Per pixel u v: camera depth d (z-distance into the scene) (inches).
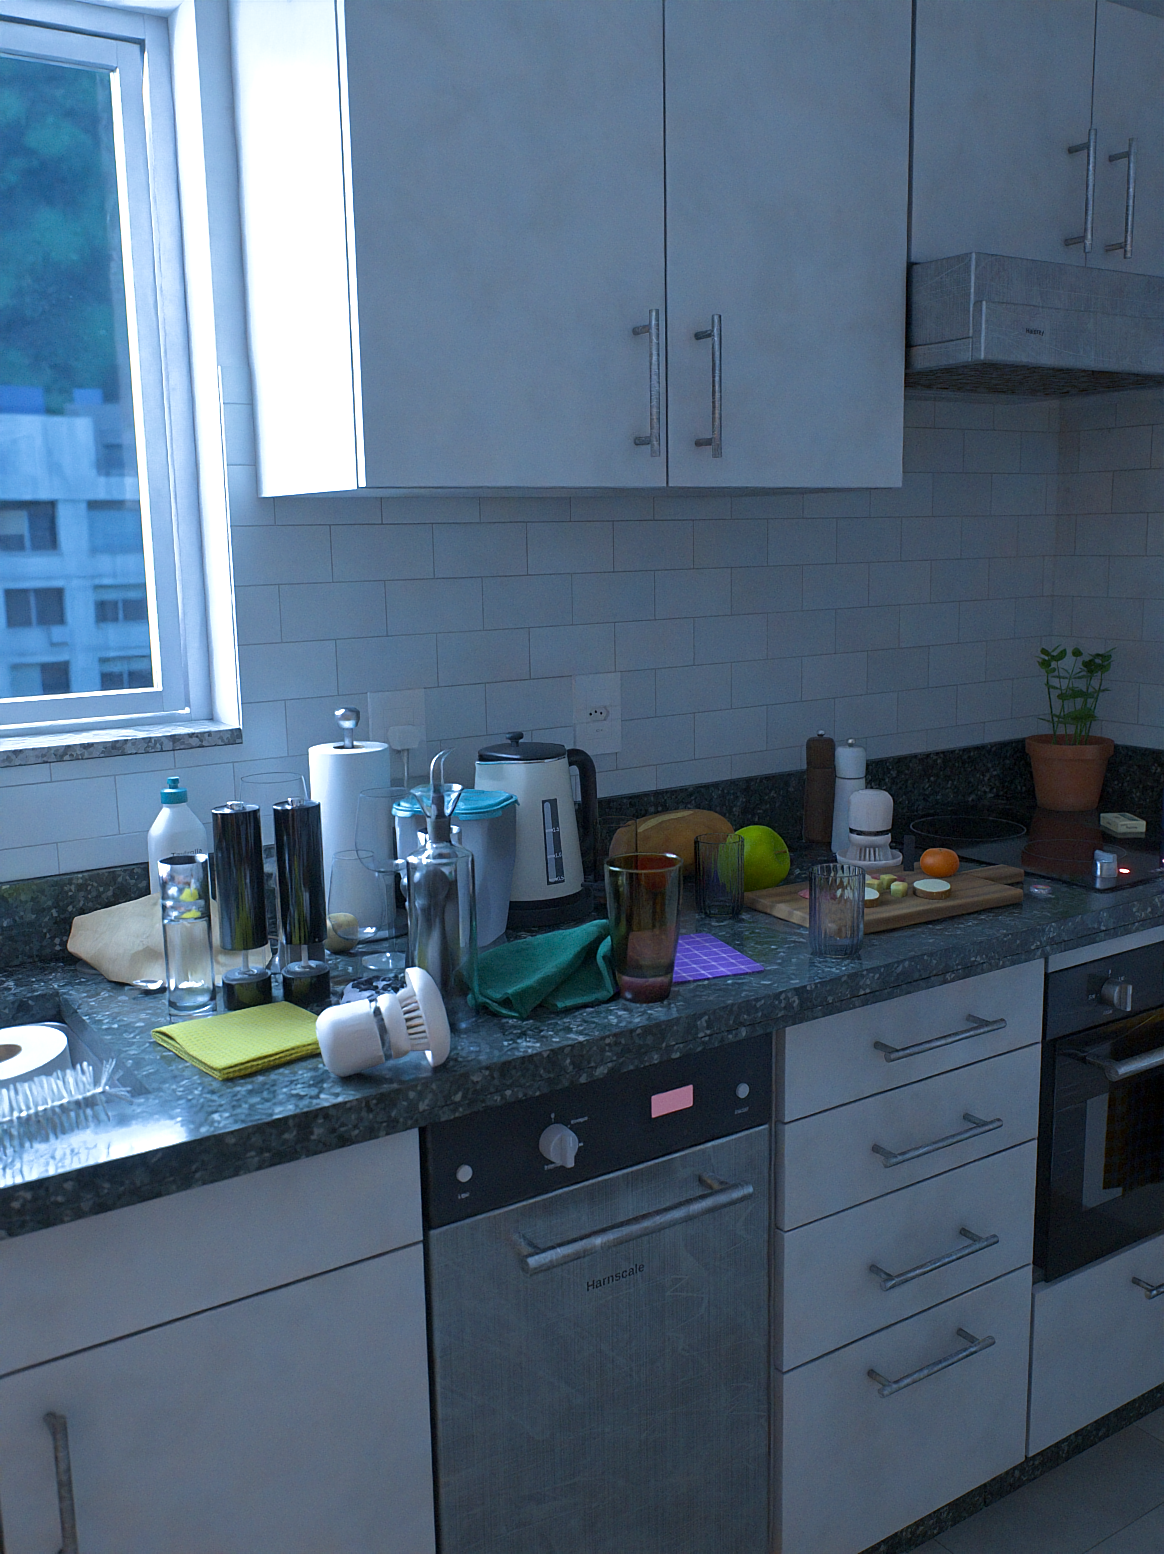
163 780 69.09
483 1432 56.63
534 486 63.79
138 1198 45.67
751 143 67.83
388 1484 53.96
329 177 58.74
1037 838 87.62
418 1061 52.92
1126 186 83.18
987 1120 71.01
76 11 66.17
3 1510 45.80
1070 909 72.08
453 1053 53.67
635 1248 59.76
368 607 73.85
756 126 67.86
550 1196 56.91
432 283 59.70
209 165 66.65
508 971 60.07
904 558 94.94
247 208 66.68
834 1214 65.82
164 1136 46.68
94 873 67.31
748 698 89.03
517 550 78.34
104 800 67.64
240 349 68.64
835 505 90.88
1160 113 83.97
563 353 63.67
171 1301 48.04
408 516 74.41
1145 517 96.66
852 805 79.89
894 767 96.33
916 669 97.01
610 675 82.52
